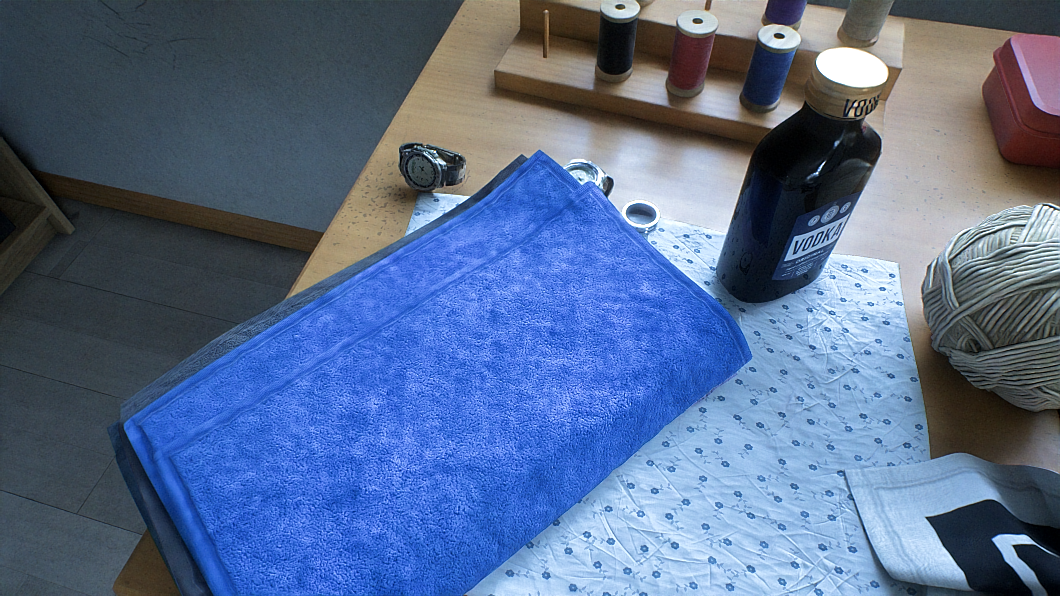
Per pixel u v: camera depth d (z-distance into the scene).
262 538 0.295
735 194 0.450
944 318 0.344
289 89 1.060
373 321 0.363
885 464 0.339
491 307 0.364
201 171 1.293
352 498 0.305
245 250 1.397
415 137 0.488
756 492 0.332
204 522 0.300
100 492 1.103
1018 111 0.445
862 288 0.403
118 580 0.314
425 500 0.303
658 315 0.359
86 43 1.106
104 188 1.428
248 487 0.308
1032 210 0.336
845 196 0.340
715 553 0.316
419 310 0.364
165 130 1.226
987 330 0.322
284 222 1.350
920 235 0.427
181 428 0.328
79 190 1.457
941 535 0.309
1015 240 0.322
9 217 1.345
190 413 0.333
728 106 0.478
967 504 0.314
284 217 1.336
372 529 0.296
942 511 0.317
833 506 0.328
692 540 0.319
